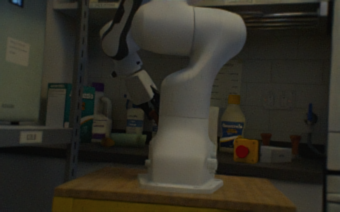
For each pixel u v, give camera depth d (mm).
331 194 1225
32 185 1525
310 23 1710
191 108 939
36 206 1513
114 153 1422
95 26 2184
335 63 1248
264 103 1887
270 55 1904
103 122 1983
